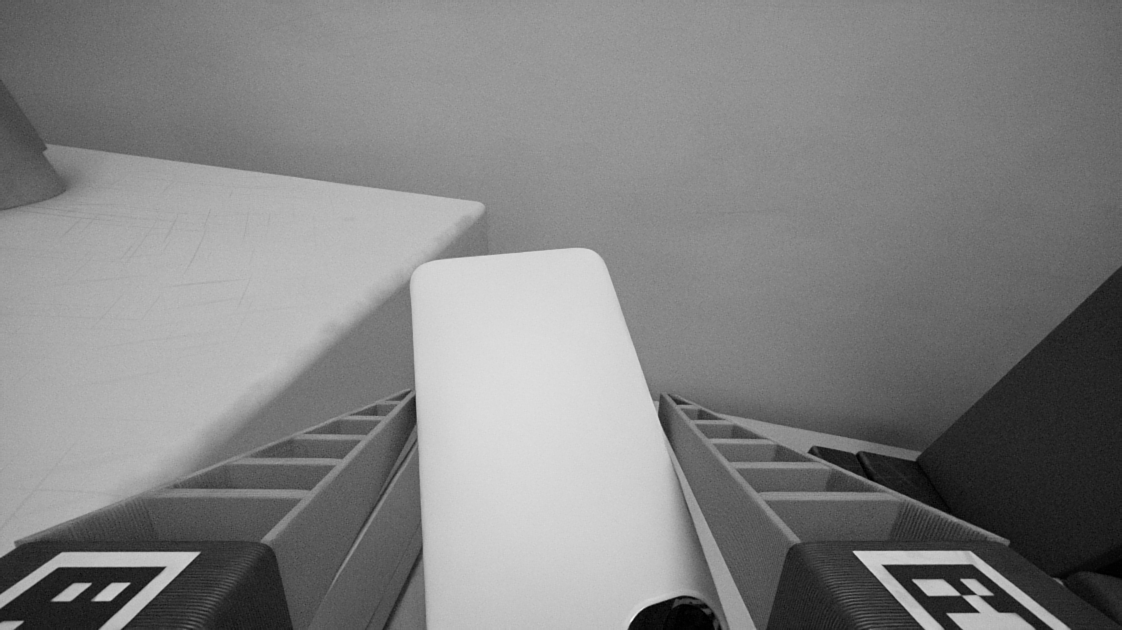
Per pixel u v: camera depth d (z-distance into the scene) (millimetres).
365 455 80
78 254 187
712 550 317
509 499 91
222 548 51
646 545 90
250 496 62
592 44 287
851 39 257
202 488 68
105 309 152
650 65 287
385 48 316
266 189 287
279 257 199
